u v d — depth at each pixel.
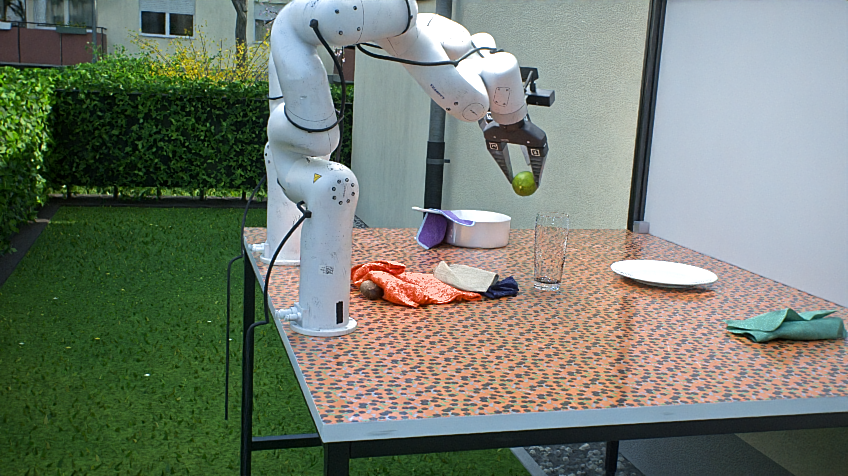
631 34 3.271
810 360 1.675
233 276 5.690
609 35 3.436
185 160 8.151
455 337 1.688
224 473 3.010
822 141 2.170
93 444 3.178
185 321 4.640
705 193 2.634
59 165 7.833
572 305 1.971
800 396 1.477
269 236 2.208
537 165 1.937
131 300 5.018
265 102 8.180
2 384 3.691
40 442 3.174
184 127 8.044
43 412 3.411
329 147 1.597
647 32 2.875
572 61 3.752
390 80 6.894
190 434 3.302
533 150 1.895
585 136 3.630
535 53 4.135
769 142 2.358
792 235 2.271
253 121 8.245
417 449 1.310
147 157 7.991
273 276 2.079
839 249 2.115
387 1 1.534
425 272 2.206
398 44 1.650
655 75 2.879
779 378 1.562
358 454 1.286
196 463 3.072
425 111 5.934
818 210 2.182
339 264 1.644
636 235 2.896
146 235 6.736
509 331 1.747
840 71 2.115
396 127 6.705
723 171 2.550
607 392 1.441
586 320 1.857
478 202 4.898
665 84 2.846
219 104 8.078
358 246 2.473
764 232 2.376
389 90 6.925
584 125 3.639
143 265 5.848
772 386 1.518
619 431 1.399
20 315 4.633
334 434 1.259
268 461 3.116
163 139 8.066
